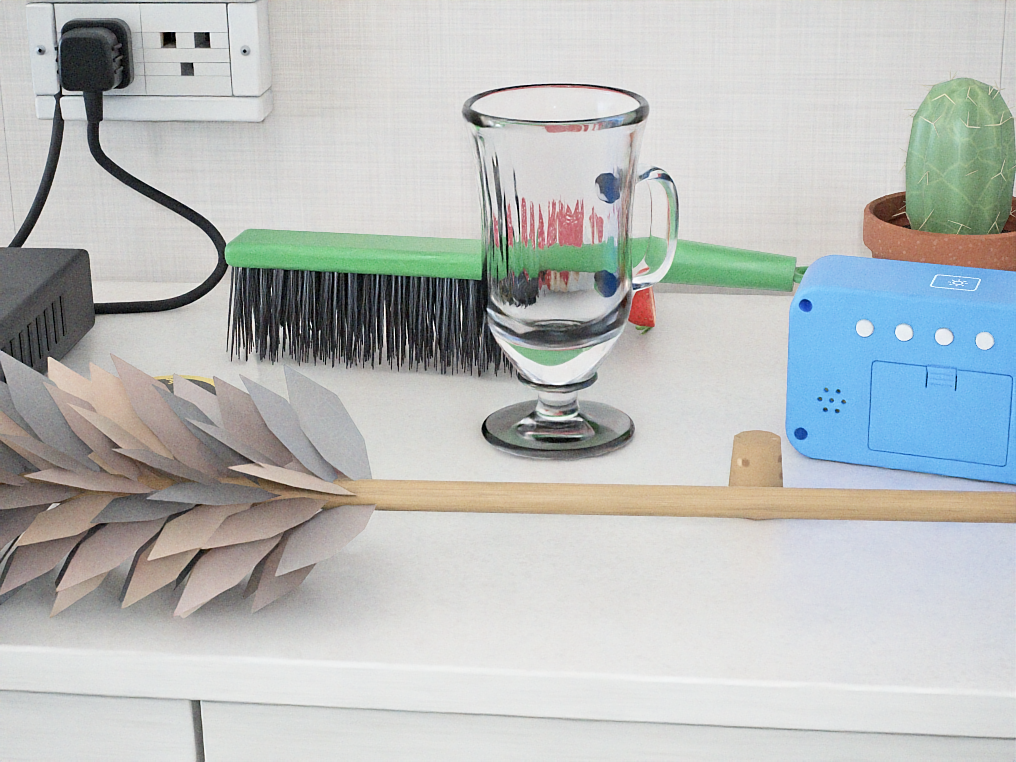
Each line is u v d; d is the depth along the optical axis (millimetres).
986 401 783
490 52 1023
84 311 970
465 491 687
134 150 1065
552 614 693
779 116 1015
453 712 664
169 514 674
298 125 1049
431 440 849
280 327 997
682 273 894
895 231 883
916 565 725
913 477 802
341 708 682
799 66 1005
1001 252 871
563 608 697
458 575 724
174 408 674
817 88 1008
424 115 1039
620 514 685
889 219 938
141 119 1031
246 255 934
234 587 717
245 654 669
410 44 1026
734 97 1015
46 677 679
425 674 659
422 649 670
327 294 930
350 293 927
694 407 881
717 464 819
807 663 656
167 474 688
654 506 681
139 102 1027
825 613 690
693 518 768
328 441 696
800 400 813
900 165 1016
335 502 691
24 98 1063
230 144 1057
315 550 674
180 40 1014
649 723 669
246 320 940
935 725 642
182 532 679
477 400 894
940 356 784
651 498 681
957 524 758
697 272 892
